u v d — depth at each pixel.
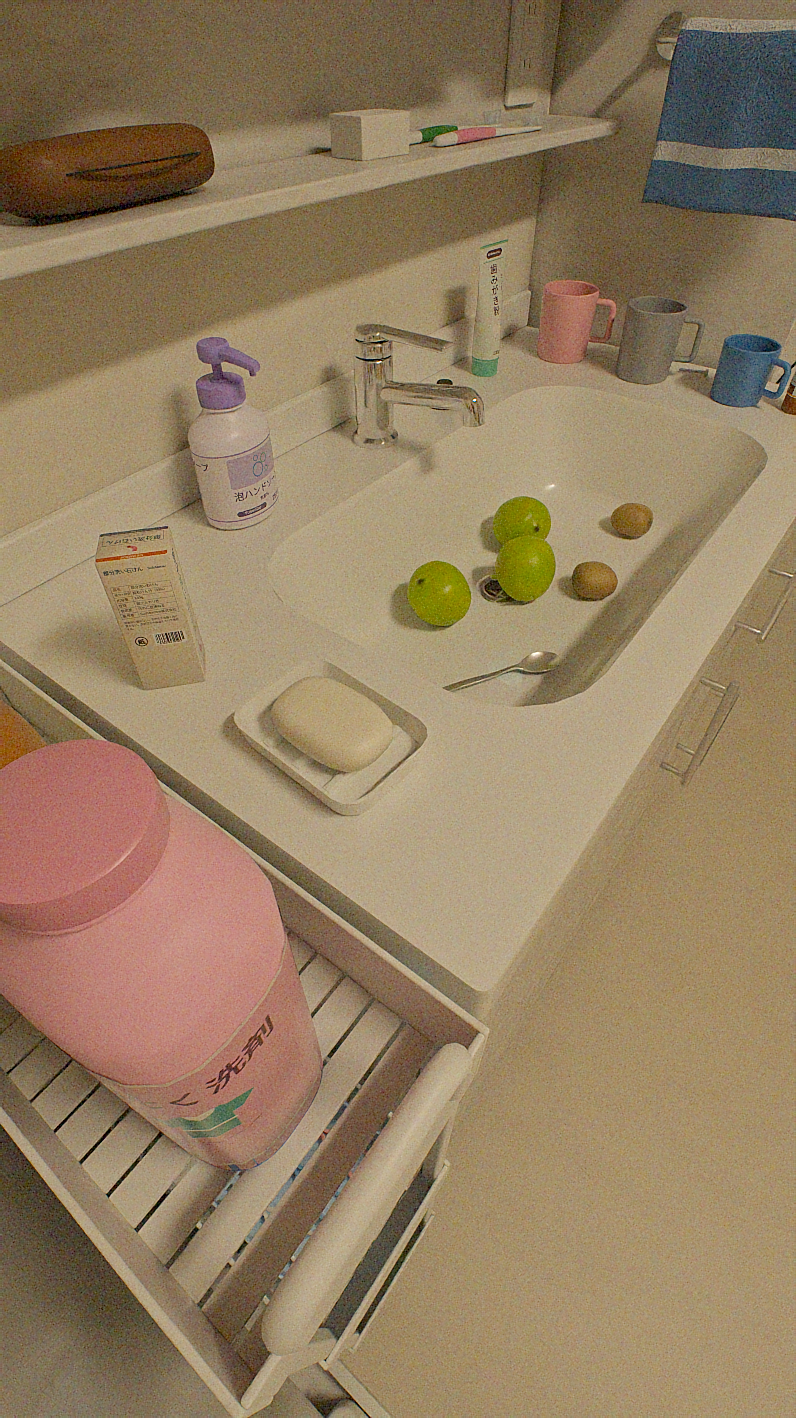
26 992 0.193
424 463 0.736
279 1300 0.204
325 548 0.652
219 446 0.563
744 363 0.778
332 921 0.344
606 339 0.903
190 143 0.436
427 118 0.690
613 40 0.774
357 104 0.614
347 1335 0.480
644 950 1.155
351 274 0.710
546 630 0.722
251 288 0.619
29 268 0.371
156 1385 0.360
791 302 0.819
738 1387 0.779
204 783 0.421
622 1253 0.870
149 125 0.424
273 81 0.540
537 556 0.709
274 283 0.637
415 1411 0.769
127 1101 0.233
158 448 0.615
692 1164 0.938
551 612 0.743
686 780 0.909
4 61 0.398
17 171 0.372
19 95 0.412
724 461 0.788
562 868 0.379
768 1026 1.066
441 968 0.342
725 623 0.528
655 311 0.860
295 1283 0.205
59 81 0.425
